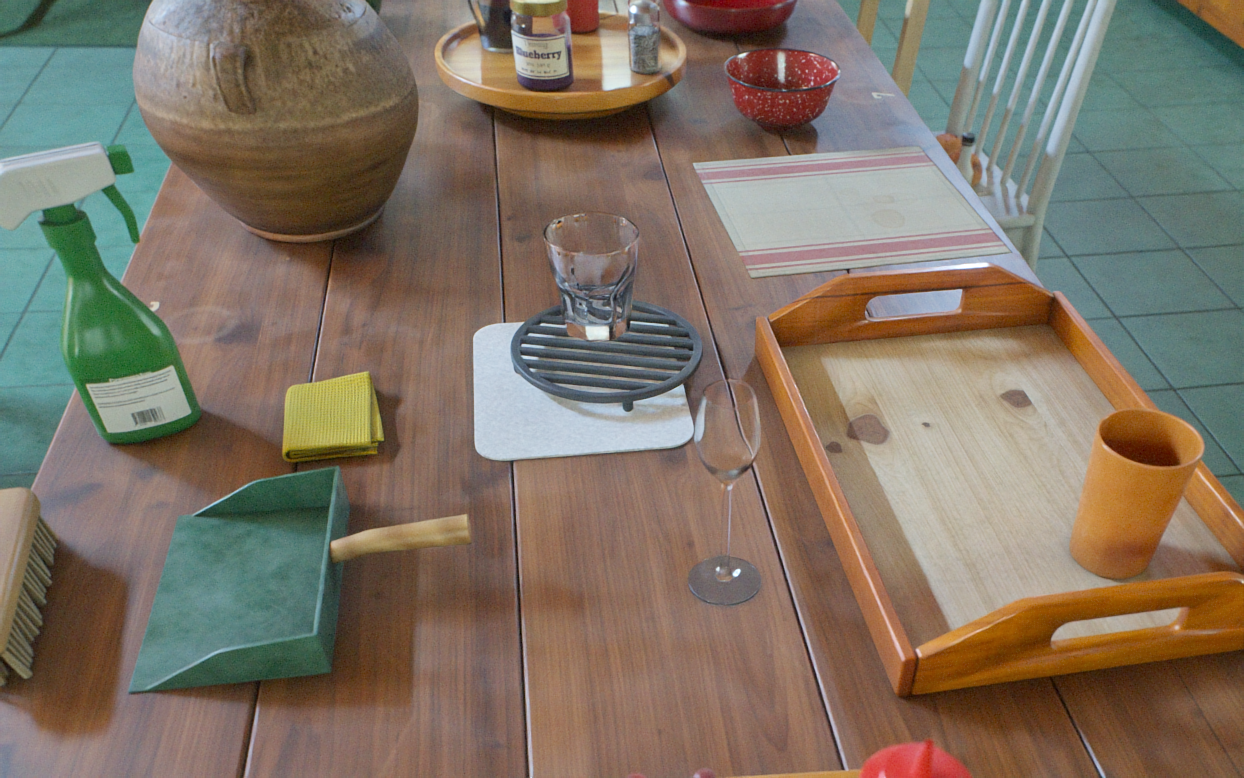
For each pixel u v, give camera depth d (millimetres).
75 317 869
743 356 1070
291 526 873
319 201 1144
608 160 1381
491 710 747
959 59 3898
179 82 1059
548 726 738
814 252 1223
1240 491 2197
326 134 1088
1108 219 3040
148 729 728
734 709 752
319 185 1125
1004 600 822
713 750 727
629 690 762
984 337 1088
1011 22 4184
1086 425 985
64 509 882
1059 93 1925
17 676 758
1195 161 3321
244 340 1065
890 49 3959
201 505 890
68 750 715
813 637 803
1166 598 745
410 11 1747
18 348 2443
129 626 794
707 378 1041
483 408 992
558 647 790
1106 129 3482
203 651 776
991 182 2097
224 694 751
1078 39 1867
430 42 1654
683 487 923
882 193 1333
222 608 806
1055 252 2898
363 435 942
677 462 948
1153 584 741
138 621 797
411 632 797
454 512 893
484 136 1422
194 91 1057
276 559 845
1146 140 3426
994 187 2082
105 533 863
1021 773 720
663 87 1453
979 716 754
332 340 1070
